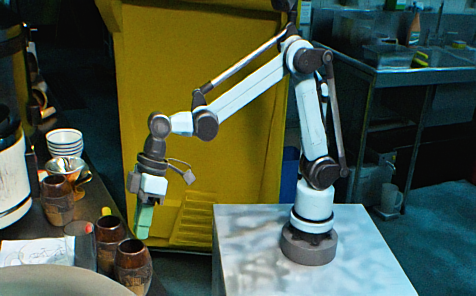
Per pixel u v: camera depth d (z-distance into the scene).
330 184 1.251
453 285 2.909
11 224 1.348
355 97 3.587
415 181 4.009
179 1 1.999
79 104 4.496
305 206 1.265
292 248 1.305
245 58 1.100
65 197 1.328
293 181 3.215
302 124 1.167
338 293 1.236
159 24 2.042
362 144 3.000
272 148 2.313
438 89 3.074
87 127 4.116
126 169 2.349
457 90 3.174
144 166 1.056
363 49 3.022
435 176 4.140
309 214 1.270
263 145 2.326
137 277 1.121
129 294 0.686
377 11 3.313
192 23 2.044
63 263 1.207
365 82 3.572
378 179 3.404
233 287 1.206
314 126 1.165
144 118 2.246
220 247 1.335
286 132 3.401
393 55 2.815
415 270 2.986
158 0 1.994
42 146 1.754
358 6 3.239
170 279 2.643
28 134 1.665
